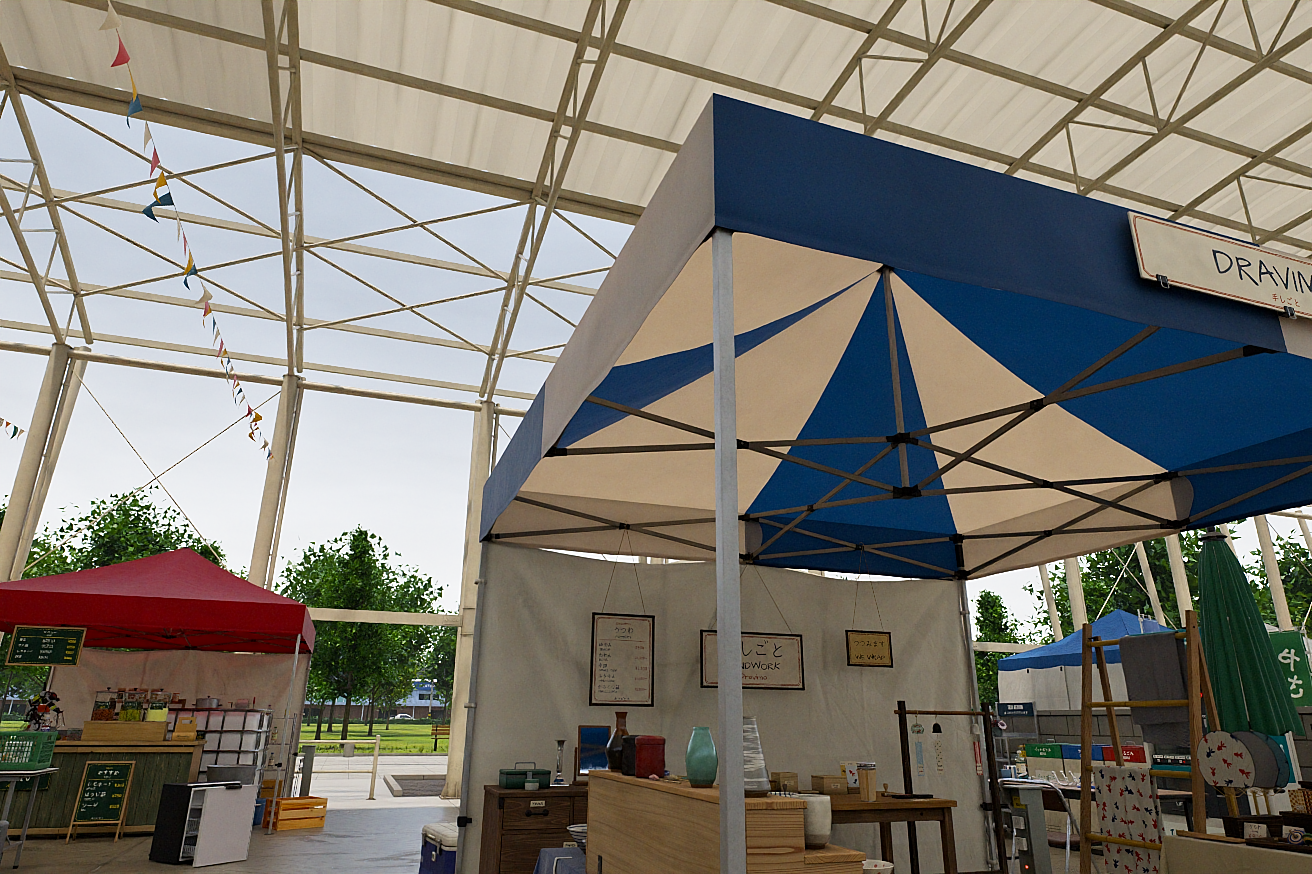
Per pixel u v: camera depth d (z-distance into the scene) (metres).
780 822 1.371
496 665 4.070
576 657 4.243
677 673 4.398
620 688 4.183
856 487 4.697
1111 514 4.213
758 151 1.603
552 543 4.359
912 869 4.242
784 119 1.654
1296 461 3.356
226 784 6.776
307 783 10.930
